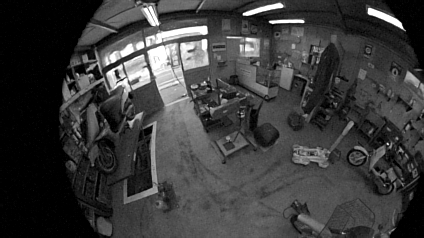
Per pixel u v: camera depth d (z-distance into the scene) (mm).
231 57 3377
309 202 970
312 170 1338
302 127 2113
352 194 852
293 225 732
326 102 1927
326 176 1217
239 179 1302
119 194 679
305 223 524
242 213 947
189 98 3116
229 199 1082
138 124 1421
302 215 615
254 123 1871
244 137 1736
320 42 2006
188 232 677
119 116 953
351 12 561
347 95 1954
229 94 1058
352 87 1858
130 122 1459
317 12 1209
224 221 858
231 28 2537
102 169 411
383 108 1187
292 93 3502
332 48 1061
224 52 2963
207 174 1332
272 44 3673
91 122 346
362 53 1241
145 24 1093
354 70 1673
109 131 640
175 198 983
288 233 705
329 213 770
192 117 2338
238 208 996
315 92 1634
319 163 1372
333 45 1023
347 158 1278
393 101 843
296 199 1023
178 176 1247
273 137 1582
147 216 656
